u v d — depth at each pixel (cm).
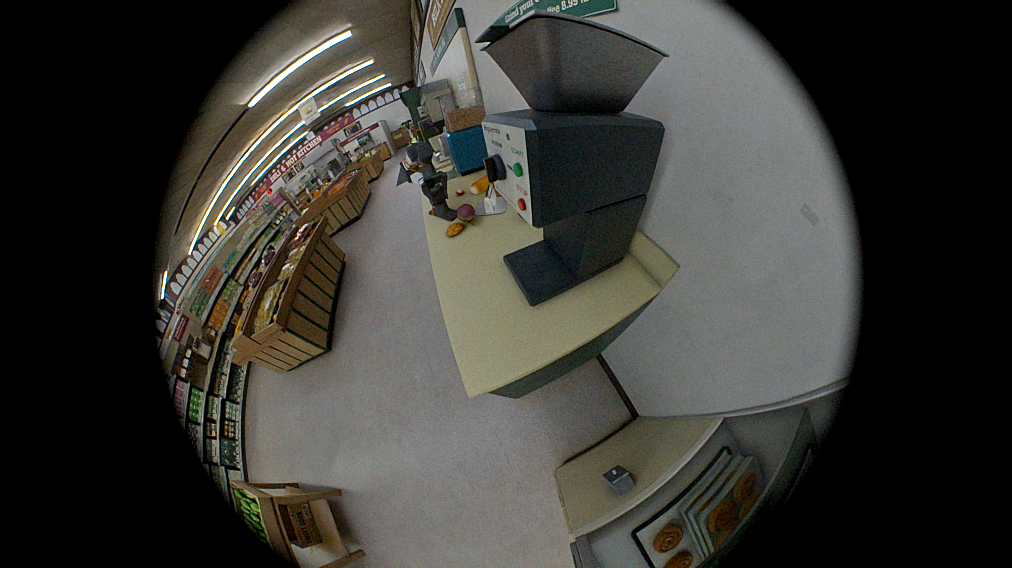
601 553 14.0
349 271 221.6
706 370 37.2
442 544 48.1
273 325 79.5
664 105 22.8
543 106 22.2
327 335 147.8
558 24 8.3
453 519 62.8
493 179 32.8
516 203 33.3
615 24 14.6
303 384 125.2
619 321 47.4
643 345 68.4
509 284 57.2
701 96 14.0
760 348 18.9
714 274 30.6
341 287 204.9
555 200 27.6
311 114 187.7
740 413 21.4
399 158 629.0
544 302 52.0
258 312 81.3
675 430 43.2
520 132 19.6
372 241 254.0
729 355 28.6
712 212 26.1
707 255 31.3
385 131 656.0
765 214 13.9
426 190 65.5
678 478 22.3
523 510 66.2
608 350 101.3
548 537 50.7
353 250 252.6
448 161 137.9
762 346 18.4
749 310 22.1
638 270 53.2
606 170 26.4
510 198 35.1
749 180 14.7
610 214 35.5
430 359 136.6
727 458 17.4
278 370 116.6
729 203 21.1
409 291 180.6
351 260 236.8
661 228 42.8
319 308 148.6
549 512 63.2
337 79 199.5
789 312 11.5
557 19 7.7
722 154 17.7
